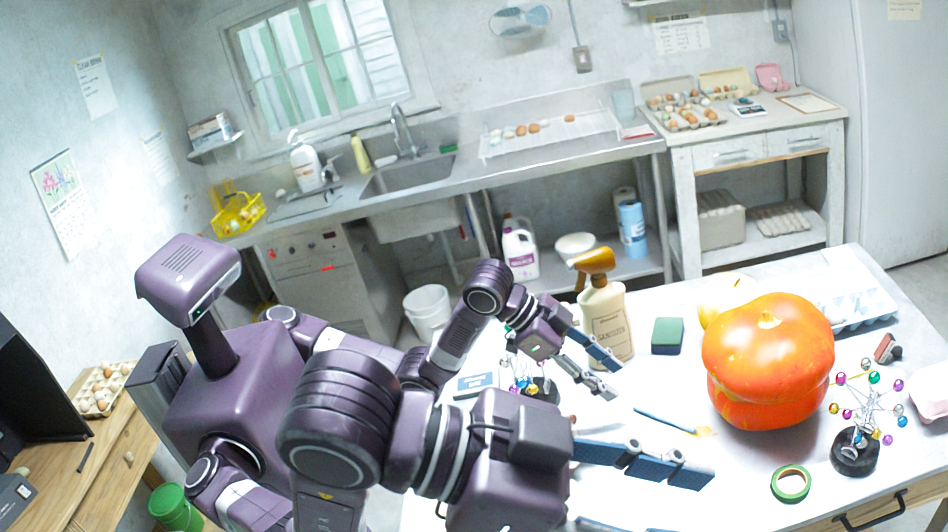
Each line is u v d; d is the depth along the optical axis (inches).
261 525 22.70
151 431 61.36
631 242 107.41
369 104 114.77
